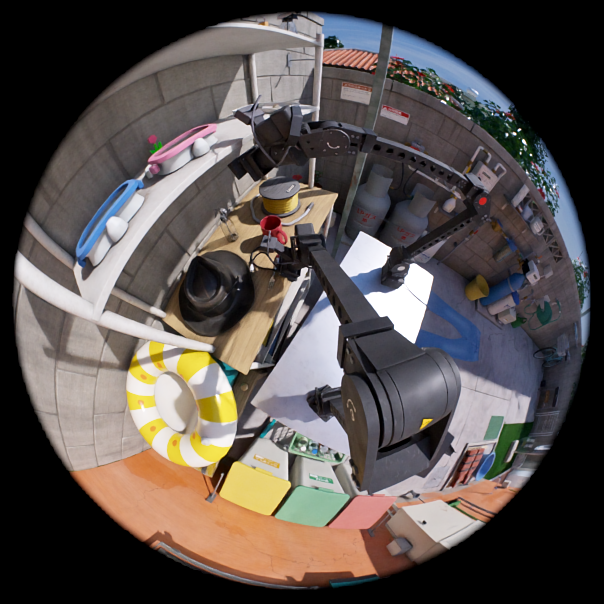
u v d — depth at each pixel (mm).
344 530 403
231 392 477
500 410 973
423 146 714
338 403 353
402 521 339
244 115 194
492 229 890
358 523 421
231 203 754
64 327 157
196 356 465
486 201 225
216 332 573
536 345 1203
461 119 346
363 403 89
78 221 144
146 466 399
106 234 146
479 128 298
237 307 609
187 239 600
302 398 584
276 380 604
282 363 626
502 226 732
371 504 490
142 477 300
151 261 468
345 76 461
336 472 928
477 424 983
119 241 166
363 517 445
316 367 623
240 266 662
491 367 1204
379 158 1036
